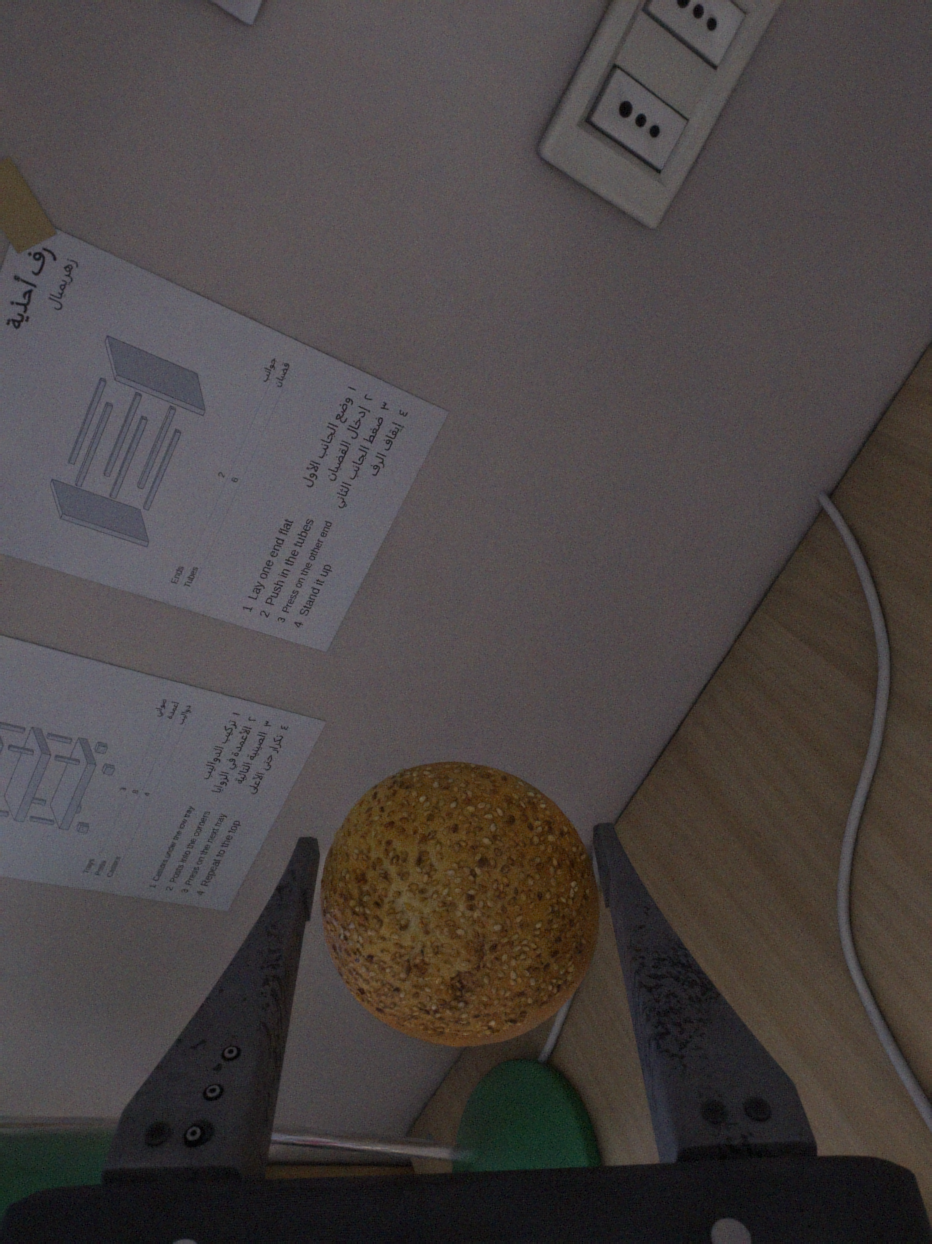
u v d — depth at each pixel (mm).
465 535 518
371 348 453
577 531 541
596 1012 624
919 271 533
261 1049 179
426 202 429
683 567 578
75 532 447
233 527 472
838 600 558
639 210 454
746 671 602
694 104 441
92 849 534
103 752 508
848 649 542
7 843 515
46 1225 142
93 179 382
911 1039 446
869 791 504
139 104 375
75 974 574
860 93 471
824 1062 479
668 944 199
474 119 419
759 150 468
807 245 502
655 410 520
